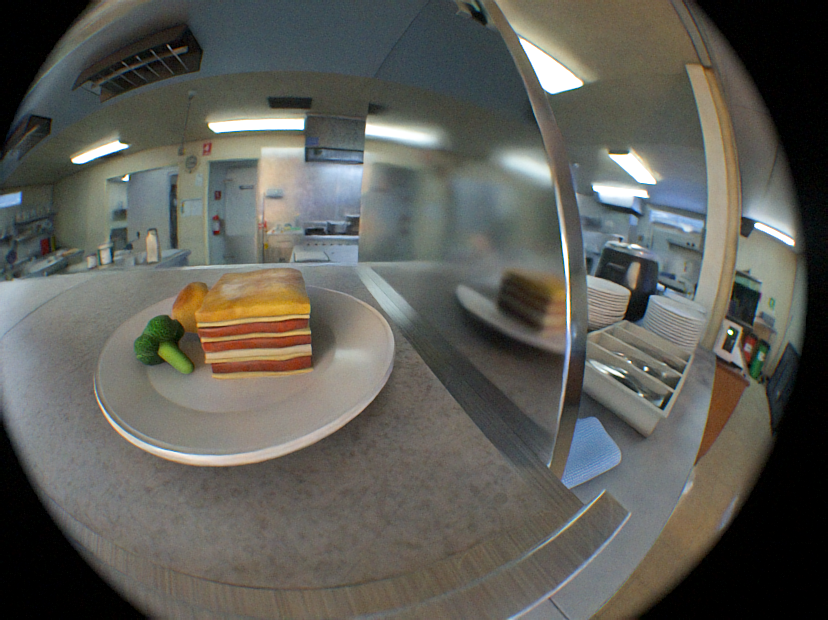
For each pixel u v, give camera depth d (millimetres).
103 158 1859
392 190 340
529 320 130
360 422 140
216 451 76
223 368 142
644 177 2157
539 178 117
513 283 143
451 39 168
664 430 253
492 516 79
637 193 3027
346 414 113
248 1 148
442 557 61
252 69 345
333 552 61
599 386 367
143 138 1933
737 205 307
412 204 279
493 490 94
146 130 1736
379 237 403
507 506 83
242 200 4245
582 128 1756
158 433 72
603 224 4211
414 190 272
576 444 278
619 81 812
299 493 88
